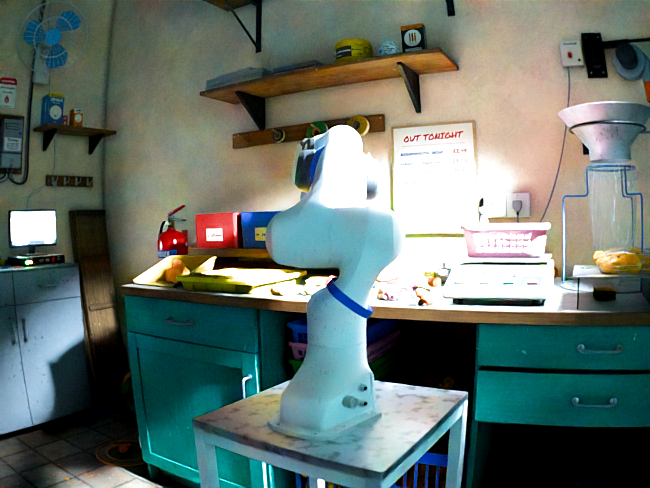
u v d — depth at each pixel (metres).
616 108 1.238
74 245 2.658
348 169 1.024
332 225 0.901
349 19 2.063
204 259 1.994
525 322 1.114
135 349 1.790
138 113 2.725
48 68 2.312
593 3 1.554
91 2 2.697
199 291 1.630
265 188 2.304
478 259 1.335
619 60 1.390
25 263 2.159
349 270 0.898
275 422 0.877
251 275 1.738
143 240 2.726
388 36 1.981
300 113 2.200
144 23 2.705
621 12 1.501
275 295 1.521
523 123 1.740
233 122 2.382
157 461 1.783
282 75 1.940
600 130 1.310
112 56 2.856
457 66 1.834
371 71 1.885
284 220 0.923
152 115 2.665
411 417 0.900
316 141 1.403
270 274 1.736
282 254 0.922
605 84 1.570
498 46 1.763
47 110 2.377
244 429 0.862
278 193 2.271
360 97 2.057
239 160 2.371
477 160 1.836
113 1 2.854
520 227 1.280
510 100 1.758
